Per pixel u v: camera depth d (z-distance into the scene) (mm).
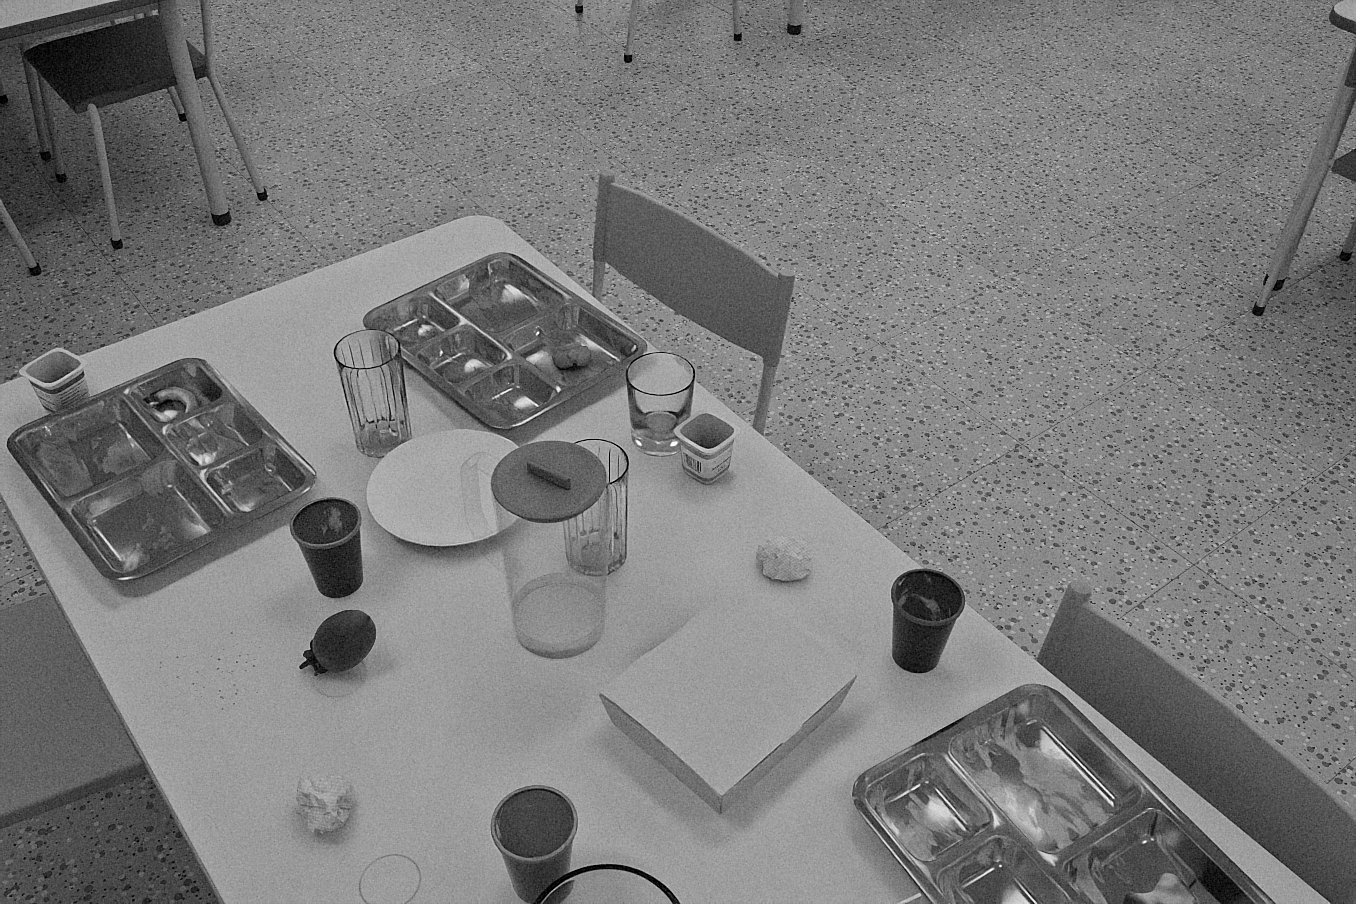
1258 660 2132
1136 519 2373
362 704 1315
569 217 3105
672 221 1915
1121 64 3771
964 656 1374
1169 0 4118
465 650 1369
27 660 1657
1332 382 2682
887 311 2842
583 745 1283
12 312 2786
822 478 2440
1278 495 2427
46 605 1721
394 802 1231
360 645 1310
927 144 3399
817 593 1437
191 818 1215
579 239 3035
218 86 2912
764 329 1860
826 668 1291
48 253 2955
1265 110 3573
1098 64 3768
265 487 1548
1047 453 2503
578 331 1788
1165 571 2277
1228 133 3471
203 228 3043
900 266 2973
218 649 1365
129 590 1424
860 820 1225
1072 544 2323
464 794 1239
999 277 2947
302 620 1396
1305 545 2331
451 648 1371
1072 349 2751
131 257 2948
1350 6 2529
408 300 1789
